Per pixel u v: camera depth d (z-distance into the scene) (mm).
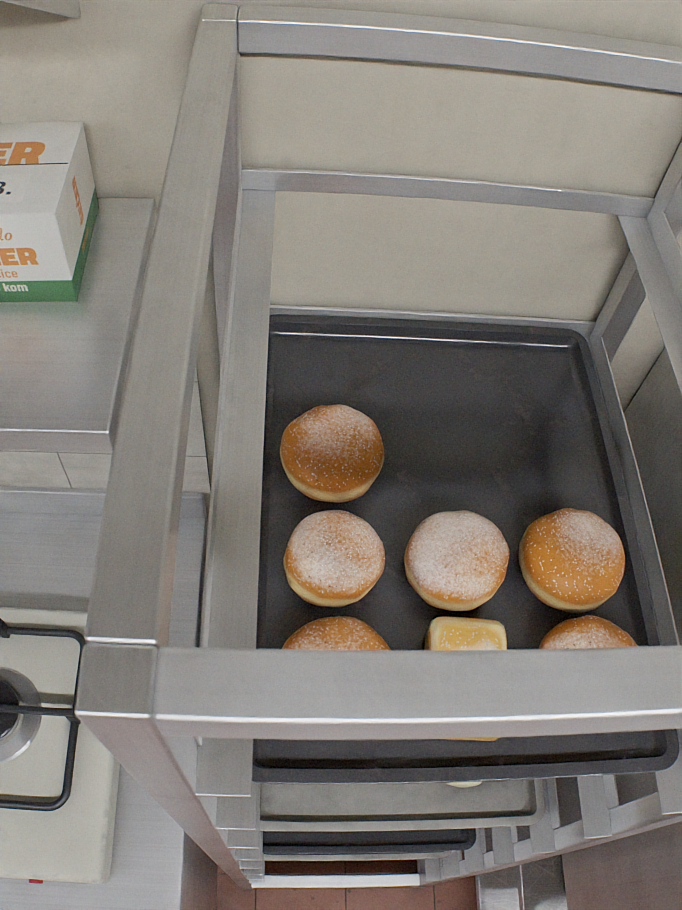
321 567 560
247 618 419
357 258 694
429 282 719
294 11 483
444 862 1201
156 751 274
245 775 373
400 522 638
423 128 576
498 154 596
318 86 545
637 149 586
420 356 738
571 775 517
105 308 550
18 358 521
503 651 251
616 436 698
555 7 488
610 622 554
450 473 667
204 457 960
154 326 319
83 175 551
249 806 510
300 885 1493
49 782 813
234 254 538
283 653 246
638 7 484
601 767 520
